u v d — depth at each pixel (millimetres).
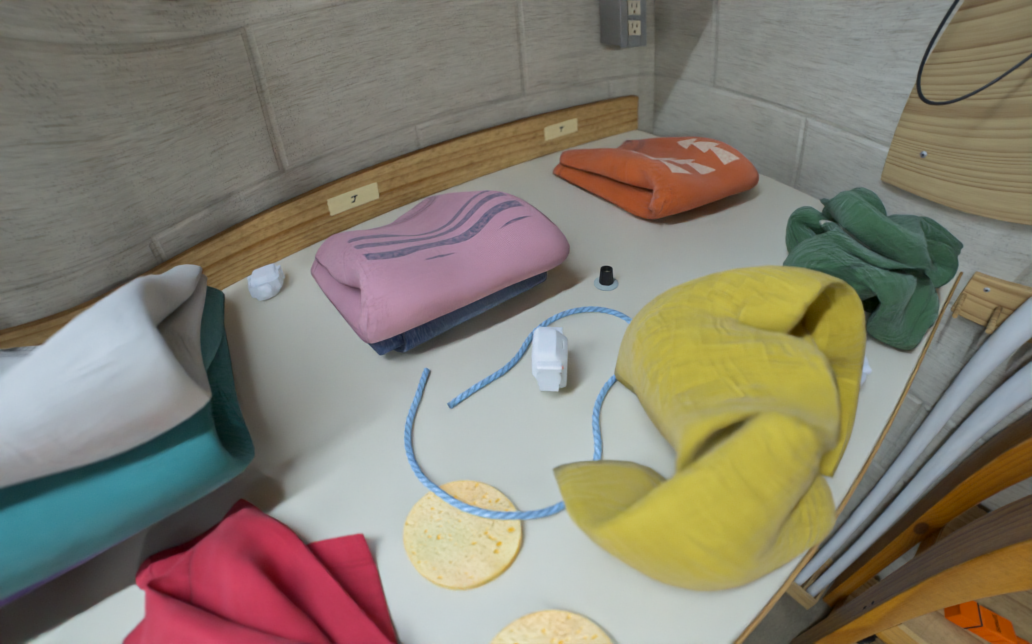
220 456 249
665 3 733
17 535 190
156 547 277
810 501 229
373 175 597
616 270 496
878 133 559
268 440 355
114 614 241
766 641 922
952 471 647
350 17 481
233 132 473
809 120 649
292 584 253
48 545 196
